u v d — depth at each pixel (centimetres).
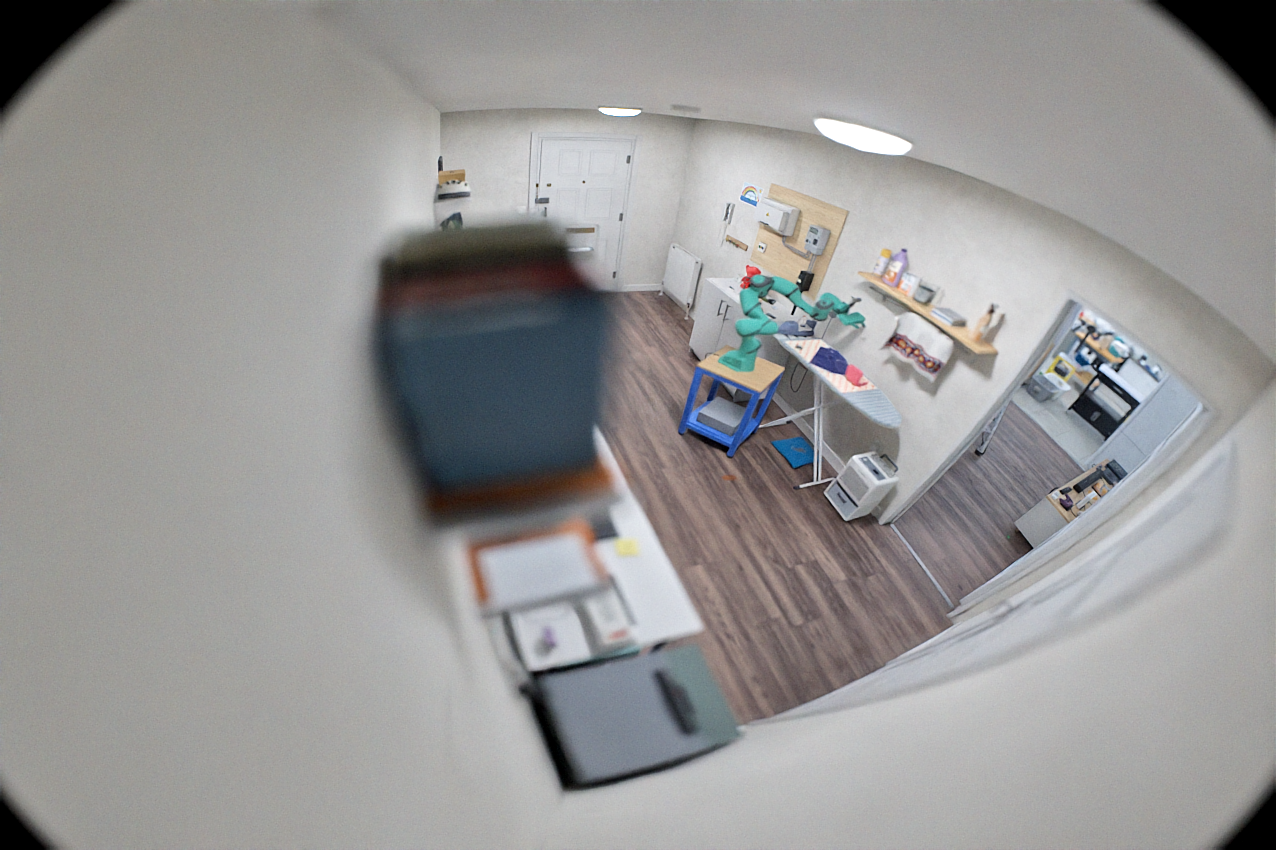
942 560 257.1
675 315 460.5
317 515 23.6
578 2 19.0
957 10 8.0
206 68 6.0
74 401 5.8
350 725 16.8
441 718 32.9
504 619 165.3
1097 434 415.3
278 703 11.9
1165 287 82.0
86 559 5.5
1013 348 164.0
